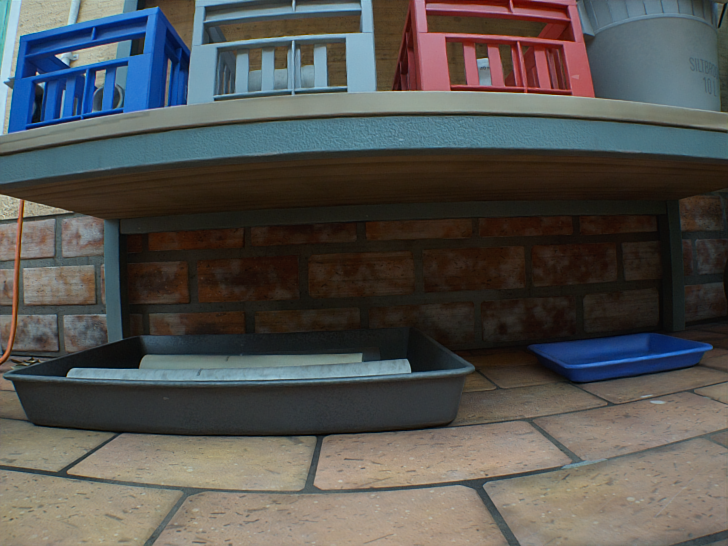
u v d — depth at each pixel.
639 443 0.301
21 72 0.408
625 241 0.831
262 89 0.424
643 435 0.315
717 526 0.177
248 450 0.356
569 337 0.821
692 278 0.834
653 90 0.488
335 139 0.335
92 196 0.545
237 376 0.448
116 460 0.314
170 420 0.379
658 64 0.478
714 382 0.421
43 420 0.370
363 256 0.810
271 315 0.800
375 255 0.811
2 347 0.777
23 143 0.323
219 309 0.802
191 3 0.815
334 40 0.424
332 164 0.485
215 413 0.381
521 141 0.339
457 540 0.211
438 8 0.433
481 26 0.832
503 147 0.339
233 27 0.816
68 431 0.370
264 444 0.371
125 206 0.641
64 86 0.500
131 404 0.374
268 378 0.449
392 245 0.815
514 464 0.304
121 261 0.758
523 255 0.819
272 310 0.805
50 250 0.789
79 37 0.420
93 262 0.795
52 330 0.783
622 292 0.823
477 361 0.700
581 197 0.758
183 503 0.254
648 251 0.828
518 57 0.430
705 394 0.386
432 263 0.812
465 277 0.813
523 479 0.276
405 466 0.318
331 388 0.384
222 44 0.416
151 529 0.218
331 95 0.333
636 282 0.829
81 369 0.437
